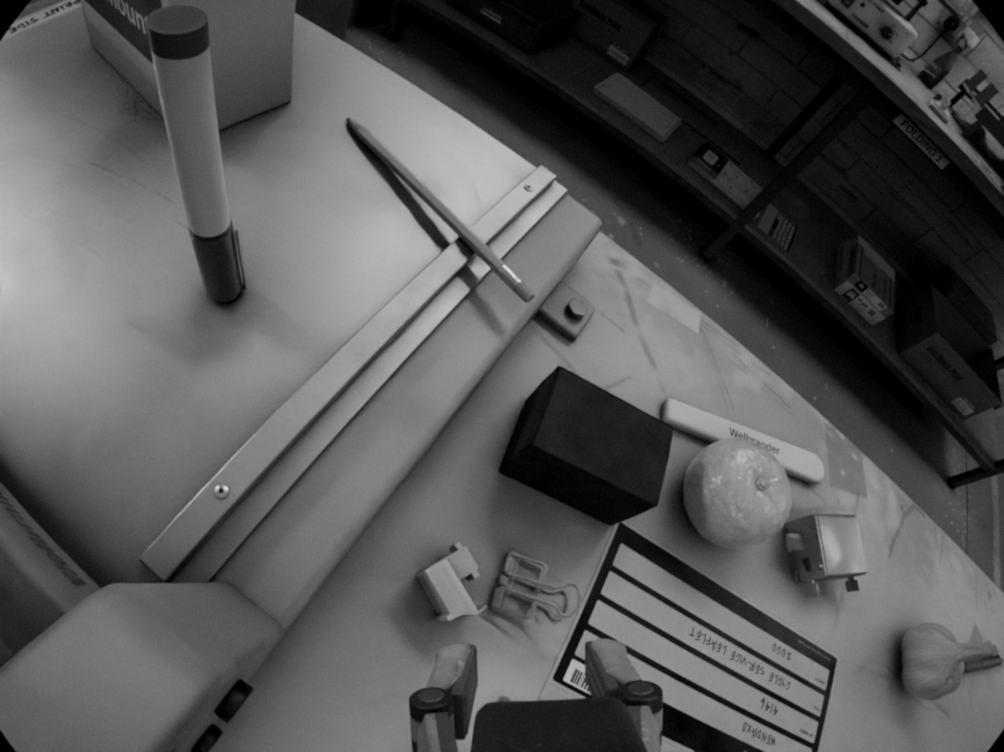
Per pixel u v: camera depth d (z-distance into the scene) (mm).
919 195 1728
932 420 1925
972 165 1039
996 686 349
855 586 315
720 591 297
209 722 125
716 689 267
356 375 226
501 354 274
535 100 1862
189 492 185
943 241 1783
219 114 255
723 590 298
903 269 1970
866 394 1797
